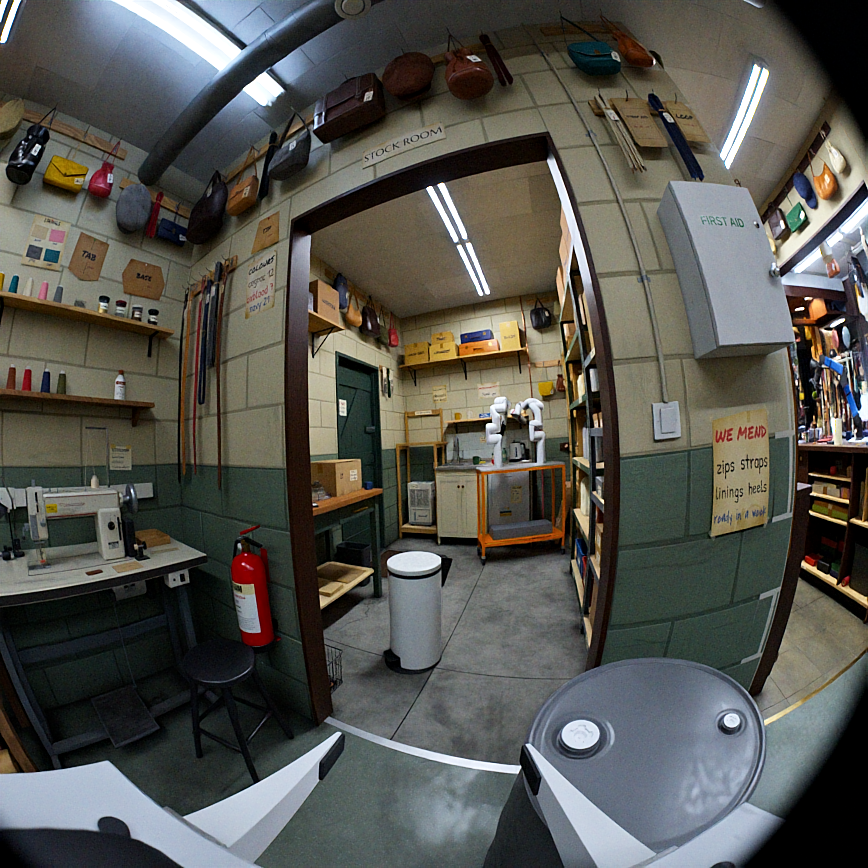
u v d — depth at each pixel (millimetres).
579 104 680
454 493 3720
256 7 640
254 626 1046
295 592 1136
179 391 1529
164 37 603
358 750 922
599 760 234
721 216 391
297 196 1244
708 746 128
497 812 539
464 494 3655
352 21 808
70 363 1024
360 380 3719
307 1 610
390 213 2366
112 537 930
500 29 794
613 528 652
